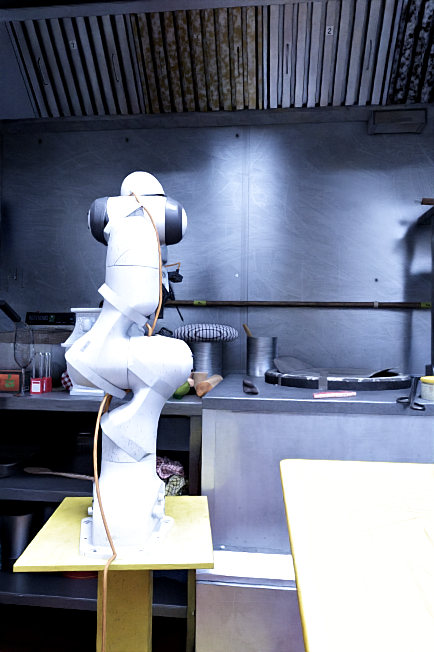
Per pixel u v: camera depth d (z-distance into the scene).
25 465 1.677
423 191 1.988
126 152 2.135
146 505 0.882
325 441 1.153
